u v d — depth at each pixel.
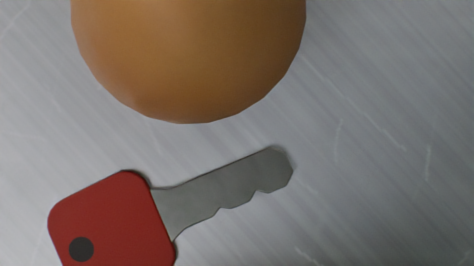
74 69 0.282
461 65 0.281
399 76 0.281
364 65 0.281
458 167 0.282
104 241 0.281
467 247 0.282
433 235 0.282
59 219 0.281
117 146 0.282
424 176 0.282
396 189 0.282
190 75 0.231
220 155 0.282
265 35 0.234
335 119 0.282
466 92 0.281
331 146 0.282
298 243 0.283
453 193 0.282
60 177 0.283
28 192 0.283
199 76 0.232
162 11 0.225
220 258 0.283
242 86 0.239
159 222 0.281
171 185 0.283
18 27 0.282
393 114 0.282
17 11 0.282
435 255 0.282
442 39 0.281
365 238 0.282
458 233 0.282
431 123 0.282
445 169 0.282
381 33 0.281
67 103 0.282
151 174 0.283
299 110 0.282
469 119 0.281
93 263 0.281
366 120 0.282
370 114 0.282
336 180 0.282
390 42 0.281
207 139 0.282
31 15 0.282
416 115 0.282
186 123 0.255
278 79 0.250
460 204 0.282
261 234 0.283
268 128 0.282
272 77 0.246
